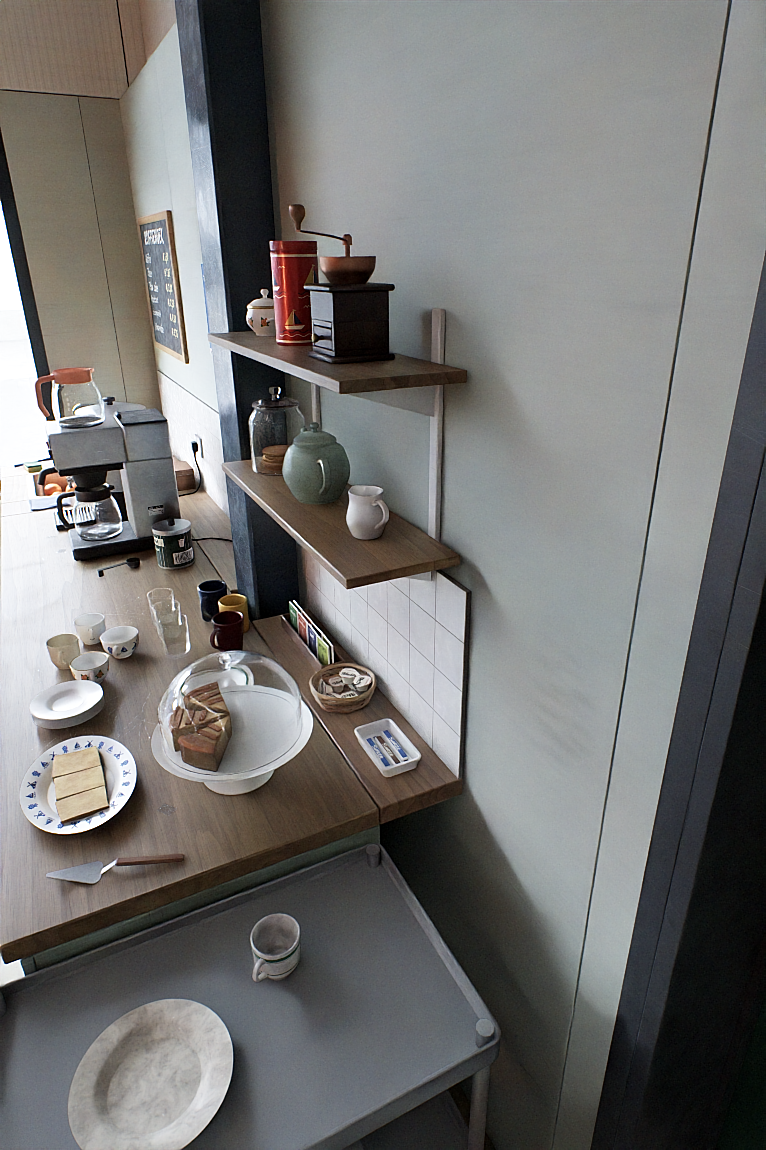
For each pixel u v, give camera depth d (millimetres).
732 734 743
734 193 632
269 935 1091
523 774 1149
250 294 1720
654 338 742
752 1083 1096
